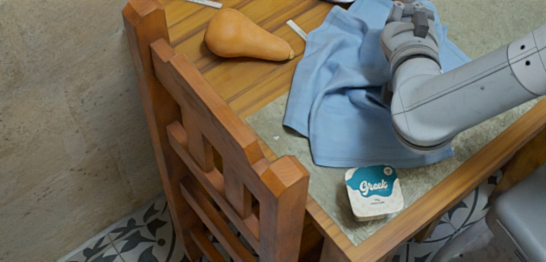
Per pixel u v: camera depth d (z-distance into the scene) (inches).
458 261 57.14
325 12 43.00
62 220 58.69
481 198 70.47
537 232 40.23
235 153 36.04
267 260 40.21
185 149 44.96
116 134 54.88
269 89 40.34
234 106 39.78
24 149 48.47
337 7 41.82
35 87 44.65
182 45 41.67
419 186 37.63
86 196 58.48
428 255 67.57
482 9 43.41
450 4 43.51
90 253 65.41
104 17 44.18
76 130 51.04
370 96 38.93
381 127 39.21
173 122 45.86
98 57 46.70
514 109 40.00
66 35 43.05
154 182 64.41
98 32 44.85
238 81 40.56
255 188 36.53
